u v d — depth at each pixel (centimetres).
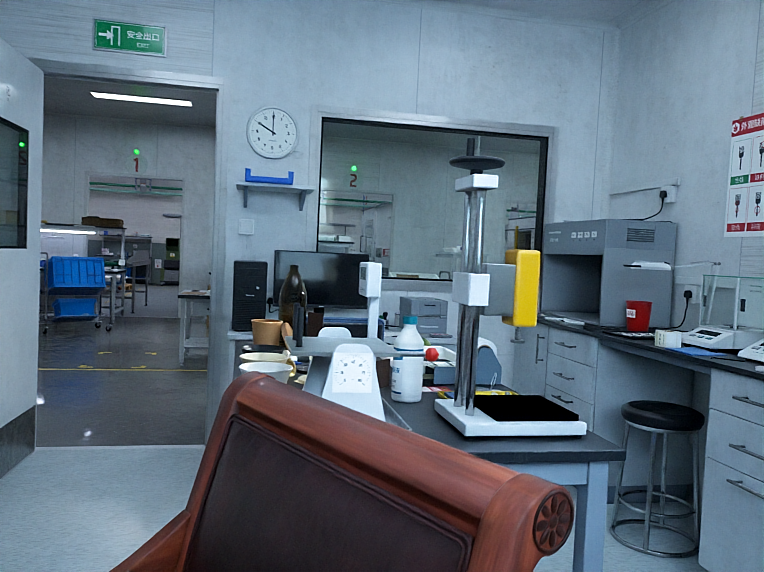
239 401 89.8
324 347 120.5
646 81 387.9
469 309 127.1
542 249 417.5
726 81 323.1
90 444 380.6
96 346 734.0
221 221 376.3
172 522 89.6
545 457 114.1
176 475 335.8
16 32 350.4
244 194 363.6
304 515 68.5
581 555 119.8
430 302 359.1
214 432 91.8
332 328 137.0
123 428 416.1
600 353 319.2
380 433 68.3
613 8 390.8
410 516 58.9
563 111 415.4
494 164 122.8
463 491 56.1
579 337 333.4
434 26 395.6
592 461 118.2
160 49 364.6
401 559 57.0
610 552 270.5
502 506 52.4
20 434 339.4
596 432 321.2
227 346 381.6
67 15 354.9
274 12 376.4
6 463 322.6
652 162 379.0
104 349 716.1
